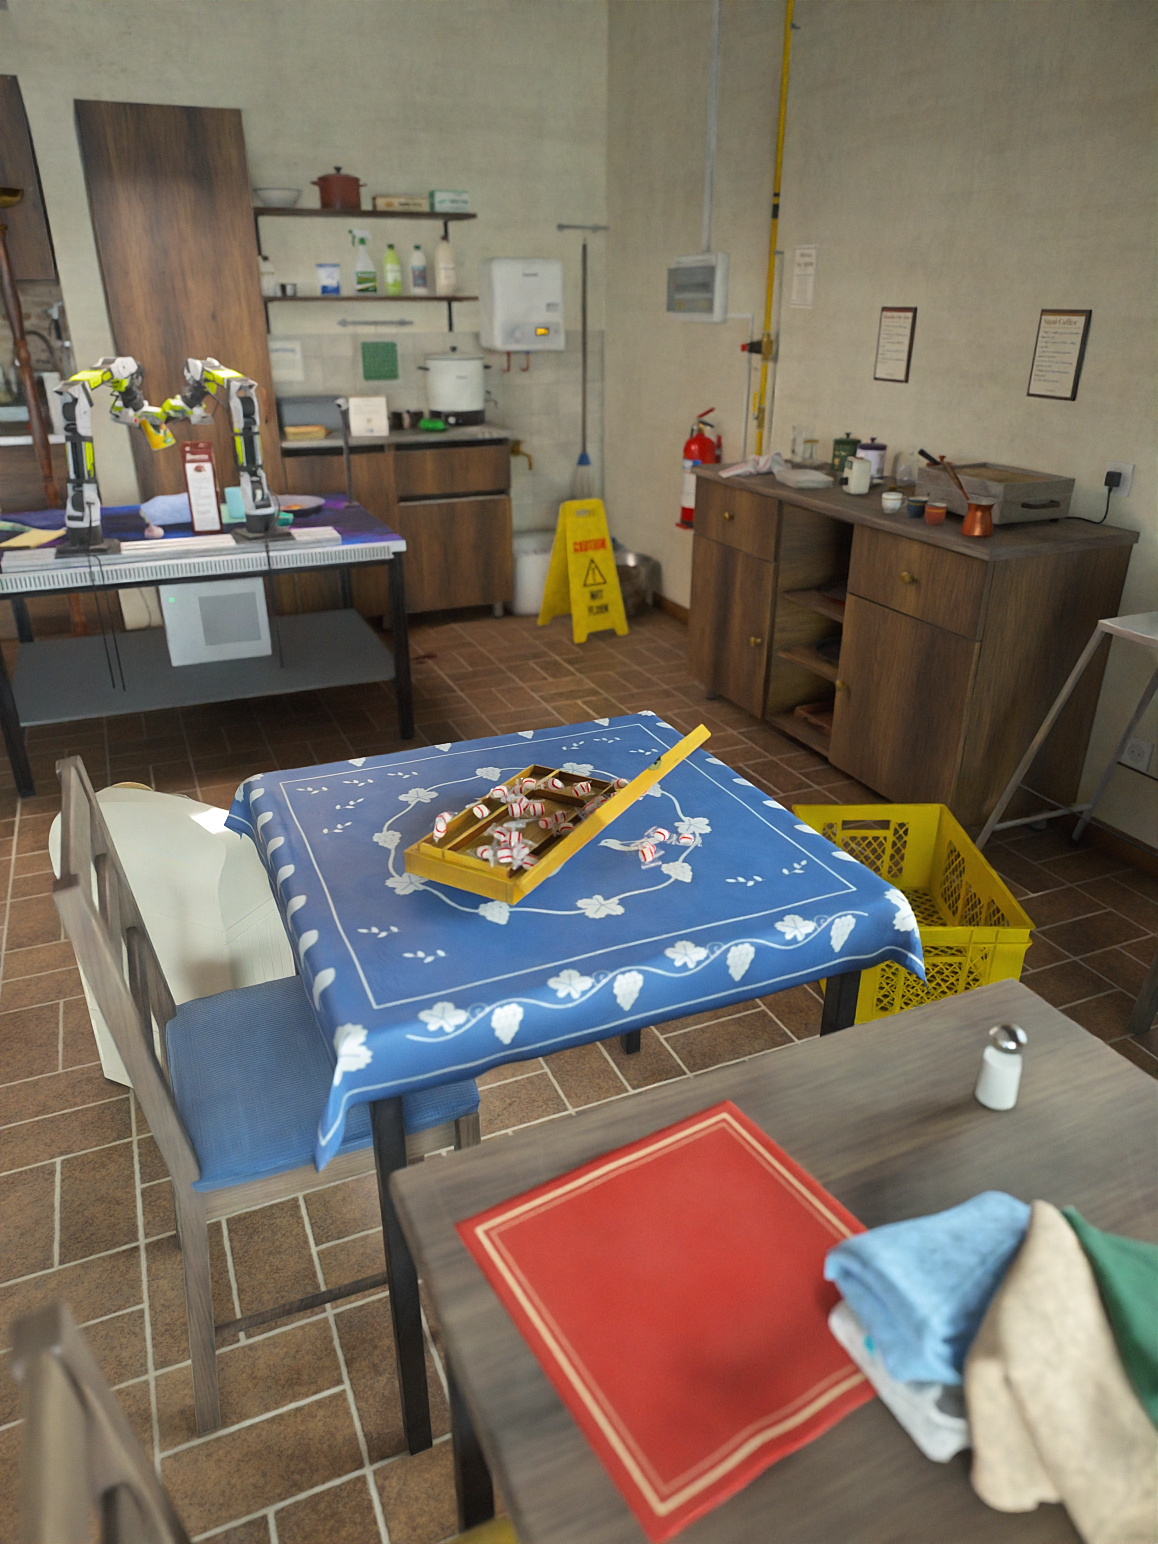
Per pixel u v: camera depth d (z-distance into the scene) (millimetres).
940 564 2795
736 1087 1063
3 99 4177
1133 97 2620
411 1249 903
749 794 1677
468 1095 1467
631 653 4759
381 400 4632
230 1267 1764
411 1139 1452
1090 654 2503
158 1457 1478
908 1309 743
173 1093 1478
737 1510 695
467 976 1234
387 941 1301
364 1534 1386
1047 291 2943
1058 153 2839
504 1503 714
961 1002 1189
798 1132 1006
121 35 4229
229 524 3784
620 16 4796
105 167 3886
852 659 3208
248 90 4464
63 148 4294
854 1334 783
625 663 4631
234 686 3667
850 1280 797
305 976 1299
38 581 3136
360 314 4972
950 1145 990
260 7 4371
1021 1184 947
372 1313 1684
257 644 3955
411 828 1575
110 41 4223
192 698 3559
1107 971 2529
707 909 1367
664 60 4524
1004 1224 853
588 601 4896
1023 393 3077
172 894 1855
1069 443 2960
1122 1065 1093
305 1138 1387
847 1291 793
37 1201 1893
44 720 3378
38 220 4369
